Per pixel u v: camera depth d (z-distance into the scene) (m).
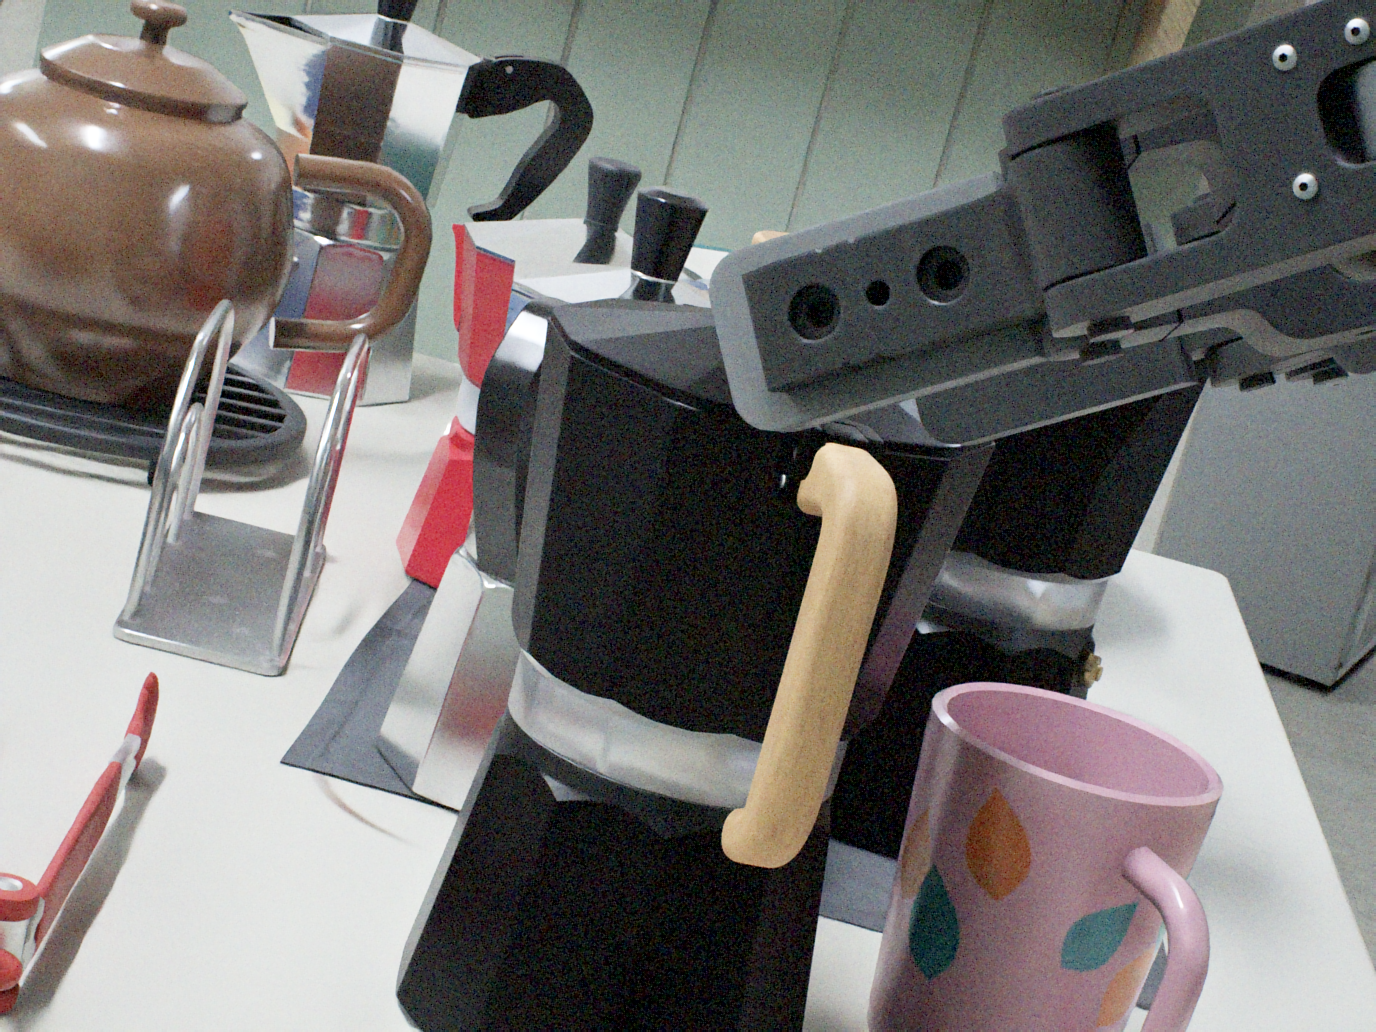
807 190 2.402
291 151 1.339
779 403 0.369
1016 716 0.854
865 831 0.972
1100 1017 0.811
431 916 0.771
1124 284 0.326
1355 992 0.972
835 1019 0.844
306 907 0.823
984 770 0.793
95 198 1.136
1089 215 0.328
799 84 2.383
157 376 1.179
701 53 2.387
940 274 0.358
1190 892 0.774
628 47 2.385
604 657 0.730
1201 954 0.767
